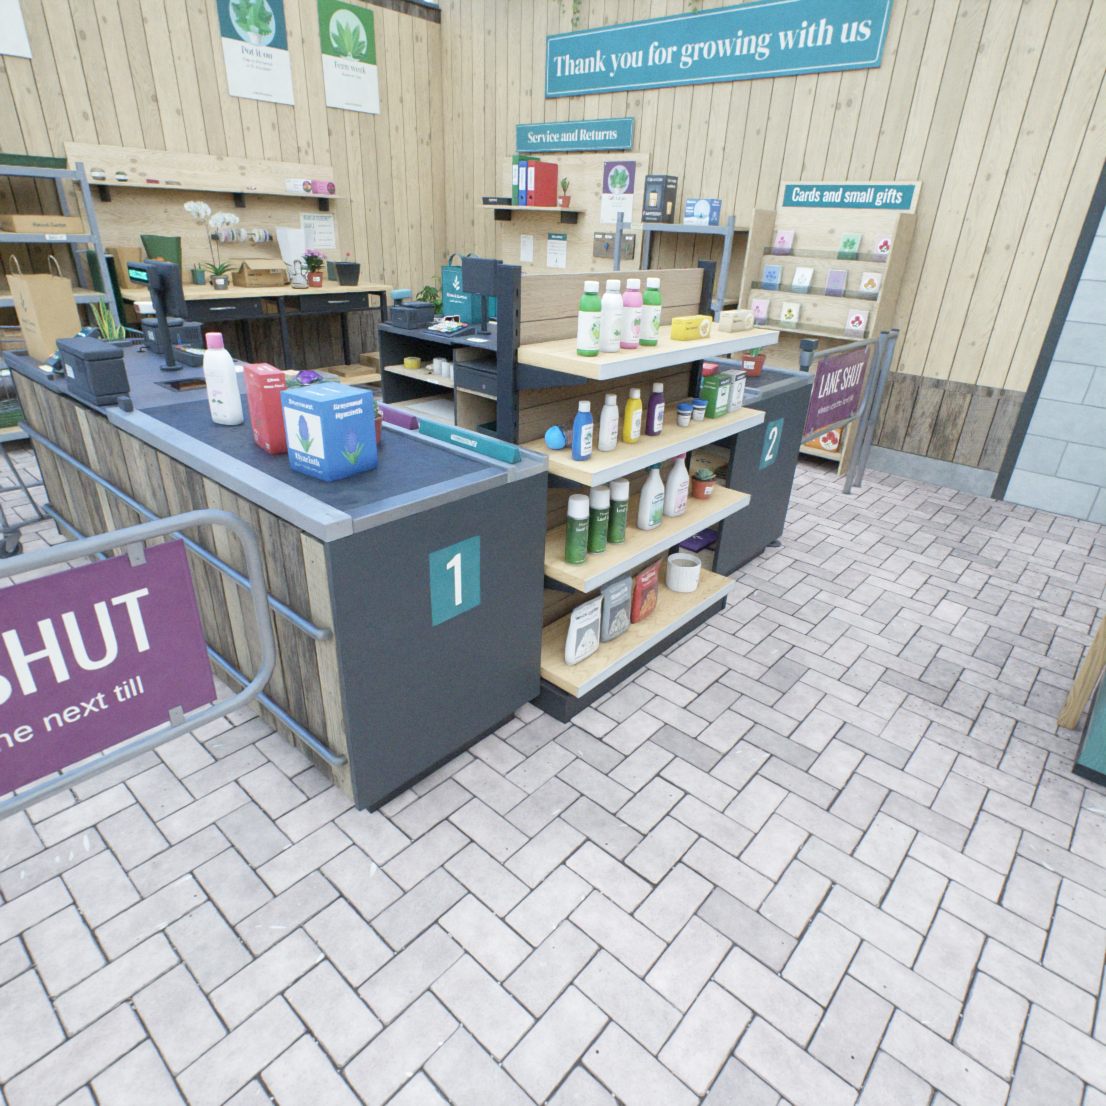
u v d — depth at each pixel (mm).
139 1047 1293
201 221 5005
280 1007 1367
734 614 2831
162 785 1876
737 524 2901
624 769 2001
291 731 1852
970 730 2232
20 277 2635
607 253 5467
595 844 1760
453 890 1620
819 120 4228
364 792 1694
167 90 4620
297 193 5293
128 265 2479
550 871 1680
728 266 4475
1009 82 3592
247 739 2051
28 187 4248
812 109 4241
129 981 1401
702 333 2128
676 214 5026
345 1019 1352
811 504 4007
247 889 1601
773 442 2910
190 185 4880
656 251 5222
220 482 1643
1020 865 1753
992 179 3760
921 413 4346
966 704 2347
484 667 1898
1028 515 3993
